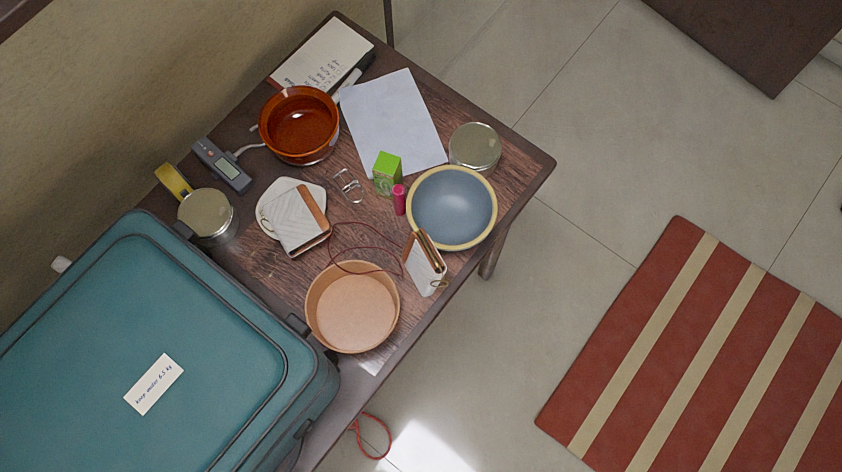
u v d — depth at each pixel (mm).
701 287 1831
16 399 808
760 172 1960
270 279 1104
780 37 1855
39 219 1022
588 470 1680
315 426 1026
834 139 1997
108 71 952
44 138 930
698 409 1721
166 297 850
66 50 869
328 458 1690
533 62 2089
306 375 827
